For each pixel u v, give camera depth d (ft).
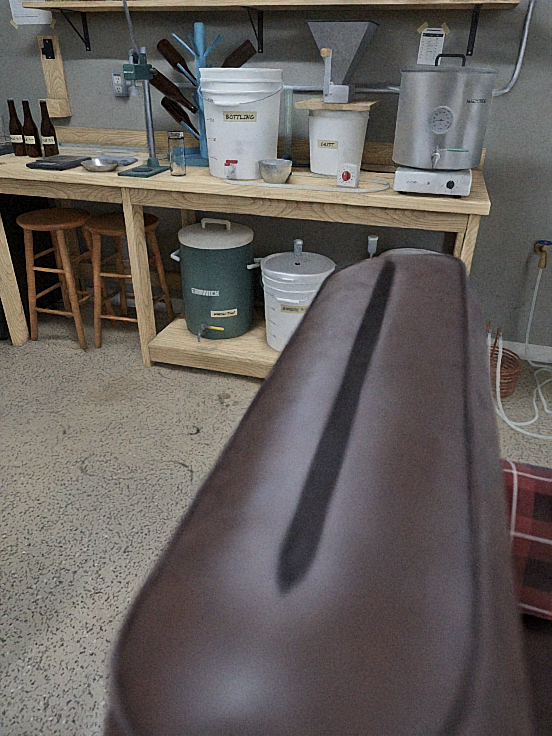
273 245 8.926
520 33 6.701
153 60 8.051
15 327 8.628
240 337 8.243
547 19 6.564
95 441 6.651
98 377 7.982
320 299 2.316
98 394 7.580
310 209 6.392
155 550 5.192
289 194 6.277
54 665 4.197
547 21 6.573
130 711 0.845
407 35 7.032
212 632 0.874
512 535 2.929
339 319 1.936
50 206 9.742
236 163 6.445
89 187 7.052
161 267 8.707
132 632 0.972
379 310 1.940
